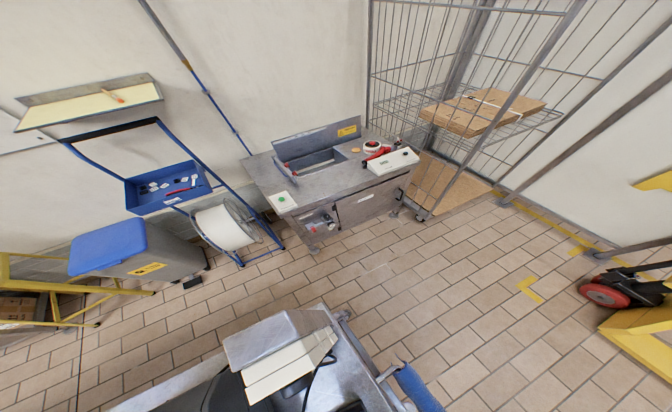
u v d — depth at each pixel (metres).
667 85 0.785
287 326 0.234
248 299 1.326
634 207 1.066
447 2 0.987
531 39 0.996
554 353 1.057
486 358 1.062
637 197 1.035
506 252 1.415
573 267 1.323
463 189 1.577
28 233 1.005
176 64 0.745
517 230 1.517
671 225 1.000
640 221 1.080
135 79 0.727
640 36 0.768
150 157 0.967
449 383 1.010
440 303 1.239
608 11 0.790
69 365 1.159
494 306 1.211
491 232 1.520
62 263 1.233
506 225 1.549
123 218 1.171
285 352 0.226
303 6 0.769
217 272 1.458
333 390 0.410
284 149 1.053
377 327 1.181
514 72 1.122
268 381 0.211
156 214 1.242
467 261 1.393
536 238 1.467
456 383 1.009
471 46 1.194
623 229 1.158
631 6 0.747
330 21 0.844
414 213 1.674
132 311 1.325
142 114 0.821
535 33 0.974
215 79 0.832
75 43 0.612
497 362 1.049
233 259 1.395
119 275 1.071
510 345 1.089
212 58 0.776
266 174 1.050
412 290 1.297
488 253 1.419
